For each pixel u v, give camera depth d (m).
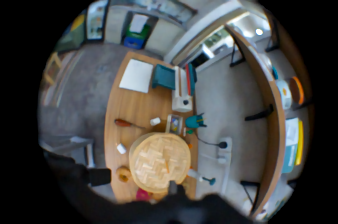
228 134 0.401
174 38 1.078
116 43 0.936
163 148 0.267
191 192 0.426
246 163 0.268
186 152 0.331
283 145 0.054
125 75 0.323
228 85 0.421
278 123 0.079
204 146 0.535
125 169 0.245
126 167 0.266
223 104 0.450
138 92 0.363
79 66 0.499
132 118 0.329
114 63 0.951
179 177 0.283
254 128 0.275
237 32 0.133
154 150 0.249
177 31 0.920
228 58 0.401
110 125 0.266
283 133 0.061
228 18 0.402
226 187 0.309
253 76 0.274
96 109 0.757
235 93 0.382
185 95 0.479
